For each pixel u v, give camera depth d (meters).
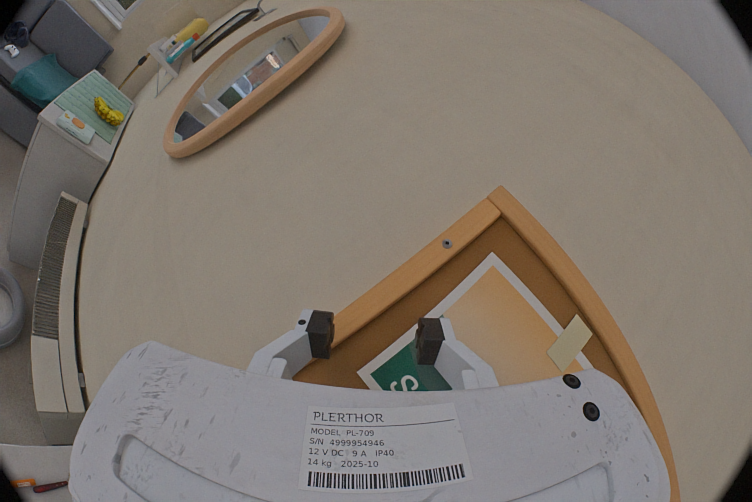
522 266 0.122
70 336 0.262
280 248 0.176
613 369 0.086
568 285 0.107
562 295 0.110
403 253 0.151
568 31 0.184
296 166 0.198
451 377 0.091
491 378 0.074
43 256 0.244
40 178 0.275
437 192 0.158
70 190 0.438
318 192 0.182
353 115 0.201
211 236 0.203
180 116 0.323
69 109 0.301
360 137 0.190
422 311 0.130
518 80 0.172
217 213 0.210
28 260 0.323
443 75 0.193
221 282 0.183
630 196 0.116
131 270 0.245
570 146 0.141
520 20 0.209
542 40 0.186
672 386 0.062
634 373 0.075
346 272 0.157
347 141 0.192
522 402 0.056
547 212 0.134
